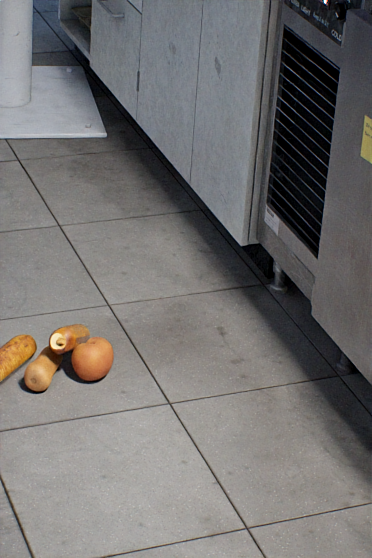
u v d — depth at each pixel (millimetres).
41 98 4137
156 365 2898
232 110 3172
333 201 2718
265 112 3073
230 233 3255
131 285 3193
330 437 2713
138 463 2592
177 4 3437
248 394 2827
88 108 4094
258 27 2992
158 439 2665
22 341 2845
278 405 2799
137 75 3757
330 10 2741
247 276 3273
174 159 3563
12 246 3320
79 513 2450
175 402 2785
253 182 3147
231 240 3433
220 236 3447
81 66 4403
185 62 3423
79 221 3464
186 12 3384
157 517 2456
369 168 2566
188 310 3111
